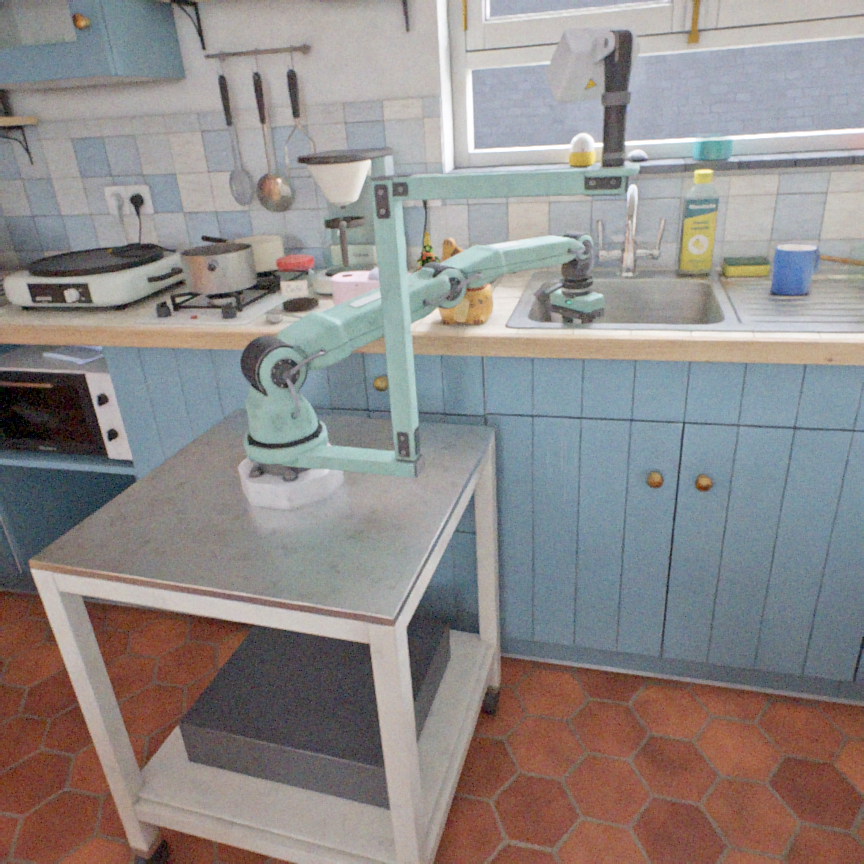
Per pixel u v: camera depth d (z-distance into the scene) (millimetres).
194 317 1606
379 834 1184
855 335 1248
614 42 778
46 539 2187
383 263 956
